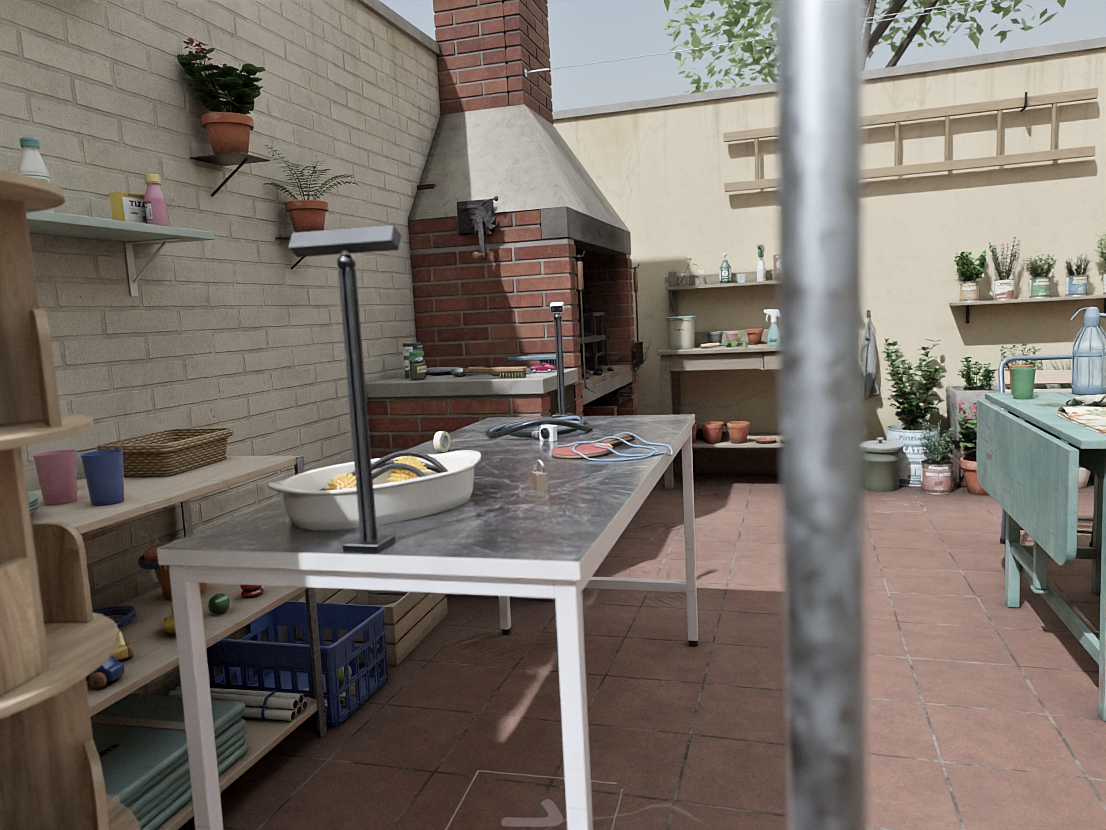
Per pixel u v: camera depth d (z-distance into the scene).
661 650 2.700
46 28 1.950
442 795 1.950
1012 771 1.944
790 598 0.445
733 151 5.178
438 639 2.888
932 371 4.728
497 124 3.897
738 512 4.429
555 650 2.742
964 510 4.253
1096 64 4.591
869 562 3.494
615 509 1.442
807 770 0.448
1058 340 4.815
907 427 5.073
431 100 3.961
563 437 2.302
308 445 2.930
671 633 2.836
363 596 3.177
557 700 2.390
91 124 2.063
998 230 4.825
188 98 2.387
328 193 3.079
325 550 1.276
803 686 0.443
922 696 2.318
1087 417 2.350
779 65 0.414
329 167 3.089
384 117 3.507
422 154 3.856
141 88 2.220
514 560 1.178
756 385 5.328
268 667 2.327
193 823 1.902
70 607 1.268
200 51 2.357
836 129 0.401
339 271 1.223
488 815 1.864
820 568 0.429
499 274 3.607
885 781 1.923
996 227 4.826
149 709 1.978
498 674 2.582
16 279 1.144
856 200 0.409
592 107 5.369
